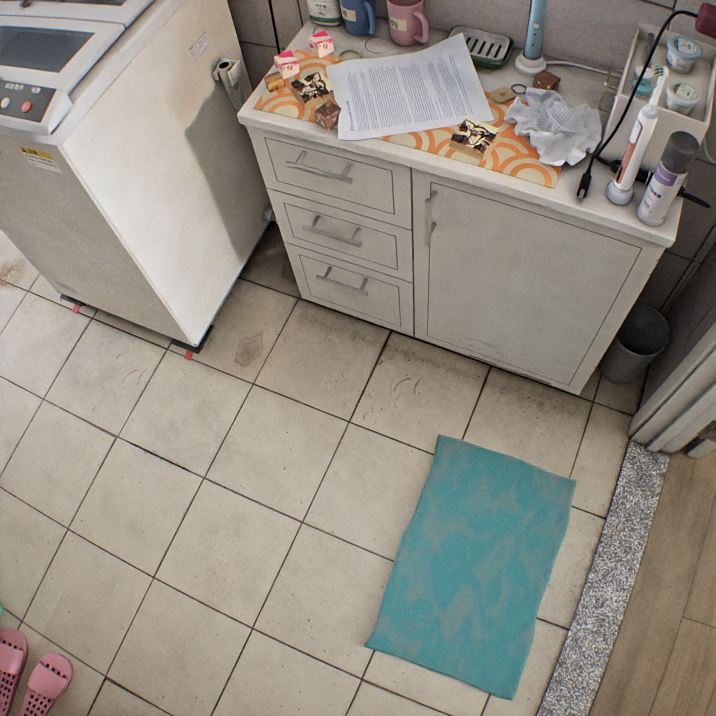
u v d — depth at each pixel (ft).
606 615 4.838
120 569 5.348
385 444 5.634
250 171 5.558
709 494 5.153
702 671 4.532
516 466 5.412
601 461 5.385
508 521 5.229
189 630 5.085
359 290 5.043
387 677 4.808
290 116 3.752
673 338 5.078
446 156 3.511
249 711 4.768
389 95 3.754
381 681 4.798
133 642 5.068
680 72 3.177
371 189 4.016
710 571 4.876
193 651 5.007
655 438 5.165
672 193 2.957
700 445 5.013
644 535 5.077
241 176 5.443
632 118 3.079
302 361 6.045
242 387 5.987
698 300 4.602
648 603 4.835
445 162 3.499
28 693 4.837
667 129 3.025
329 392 5.889
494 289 4.443
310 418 5.799
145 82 3.826
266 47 4.815
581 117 3.420
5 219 4.895
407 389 5.834
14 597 5.290
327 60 3.947
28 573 5.381
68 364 6.267
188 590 5.231
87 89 3.392
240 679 4.885
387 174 3.813
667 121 2.981
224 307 6.375
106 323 6.434
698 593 4.813
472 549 5.165
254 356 6.114
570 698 4.590
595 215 3.286
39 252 5.286
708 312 4.197
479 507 5.302
